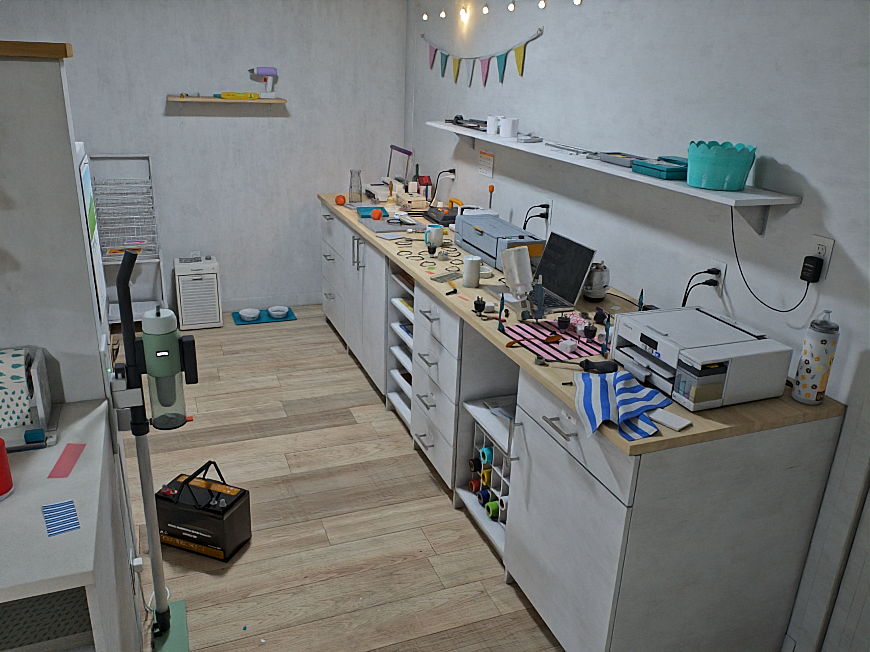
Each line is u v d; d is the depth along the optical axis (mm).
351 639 2277
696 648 2094
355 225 3841
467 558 2671
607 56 2828
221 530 2543
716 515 1917
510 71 3577
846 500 1991
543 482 2175
